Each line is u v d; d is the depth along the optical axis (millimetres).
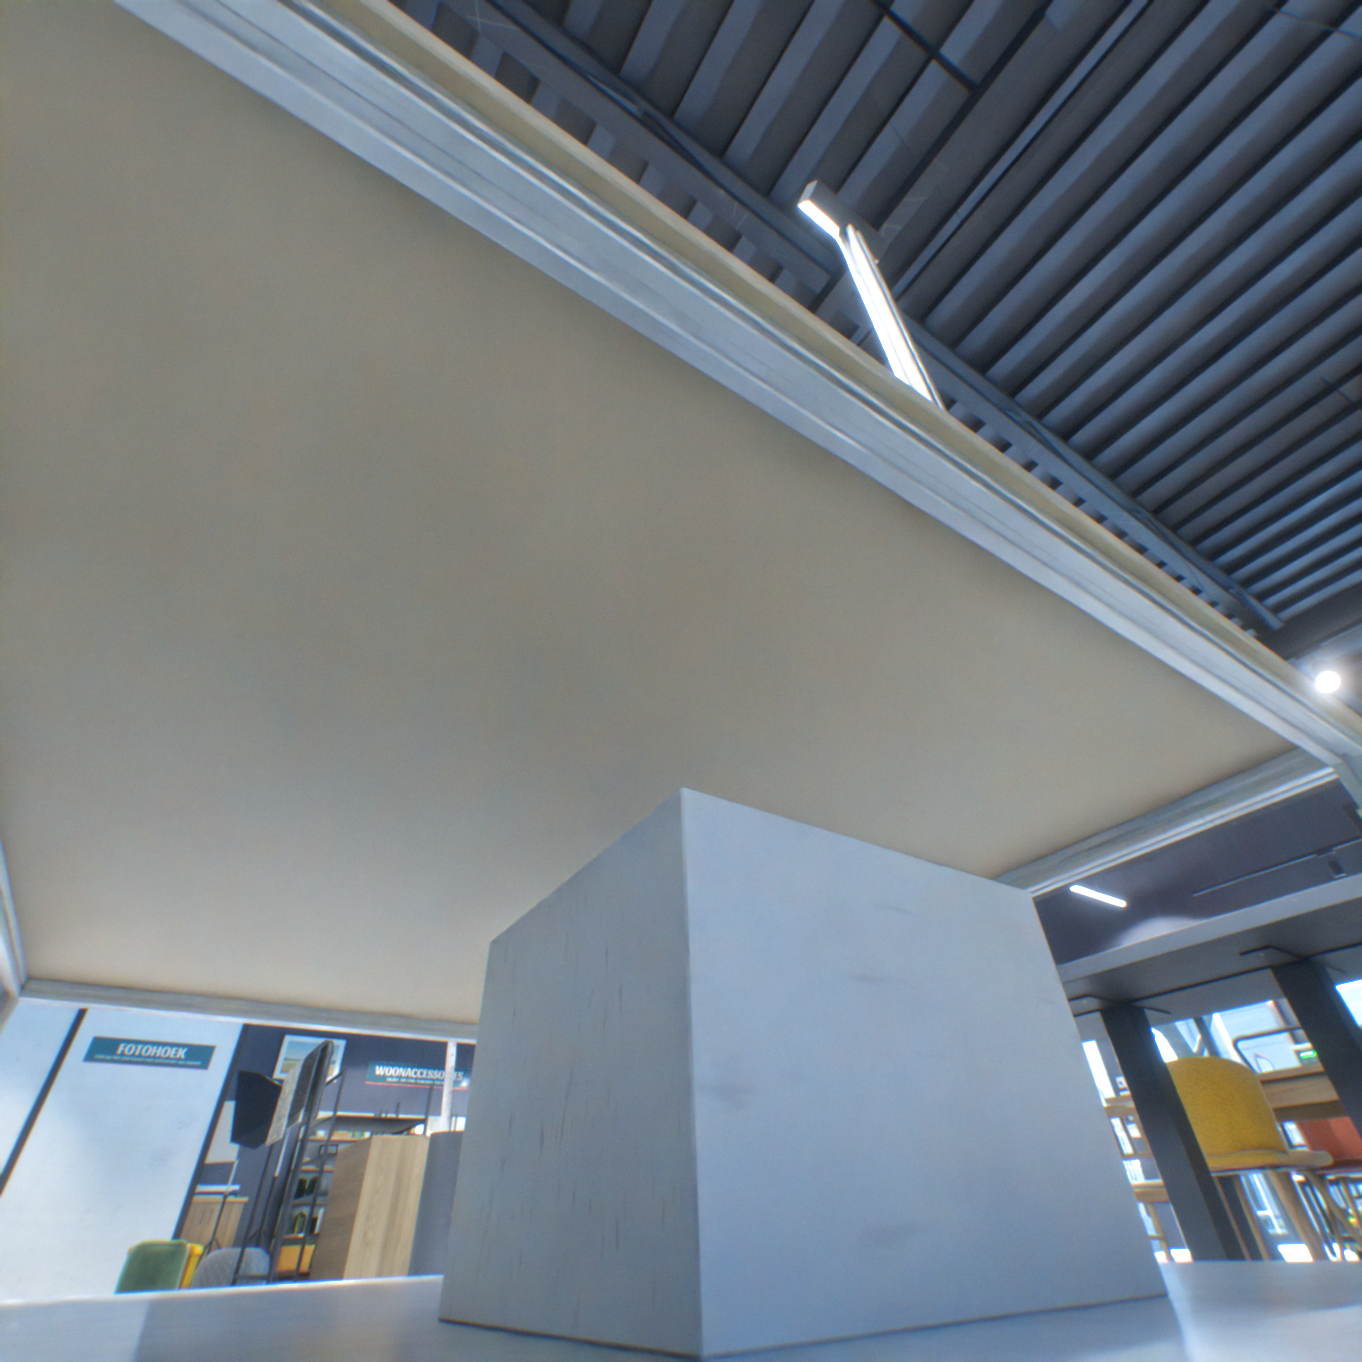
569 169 347
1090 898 9936
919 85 3398
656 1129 326
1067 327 4410
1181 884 9048
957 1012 437
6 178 342
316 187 349
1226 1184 4334
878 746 769
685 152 3398
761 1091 333
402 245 371
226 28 283
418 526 514
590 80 2980
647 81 3405
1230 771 839
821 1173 327
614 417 452
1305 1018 1534
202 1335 430
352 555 533
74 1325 550
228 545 522
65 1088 5639
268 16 276
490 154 313
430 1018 1594
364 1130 5853
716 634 617
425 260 377
